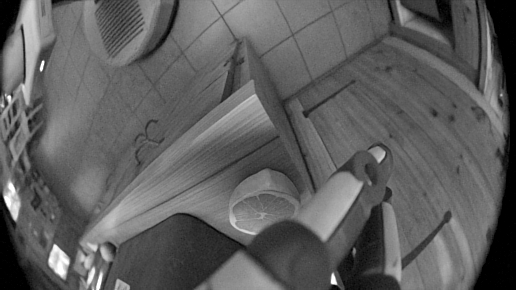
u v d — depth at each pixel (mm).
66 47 668
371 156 64
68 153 1248
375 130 556
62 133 1088
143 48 645
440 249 146
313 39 909
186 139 151
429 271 141
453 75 311
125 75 928
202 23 838
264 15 837
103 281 252
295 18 846
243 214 144
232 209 137
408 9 614
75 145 1192
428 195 268
